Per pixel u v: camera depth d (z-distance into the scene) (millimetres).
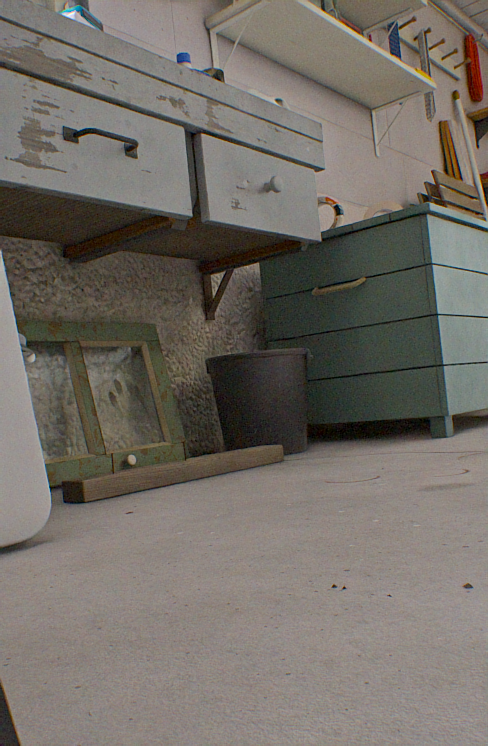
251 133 1447
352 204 2539
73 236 1437
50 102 1079
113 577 586
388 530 664
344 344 1787
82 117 1124
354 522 718
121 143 1182
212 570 576
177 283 1819
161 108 1252
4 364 797
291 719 297
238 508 887
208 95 1350
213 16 1971
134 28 1784
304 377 1641
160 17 1861
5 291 826
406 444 1575
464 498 796
